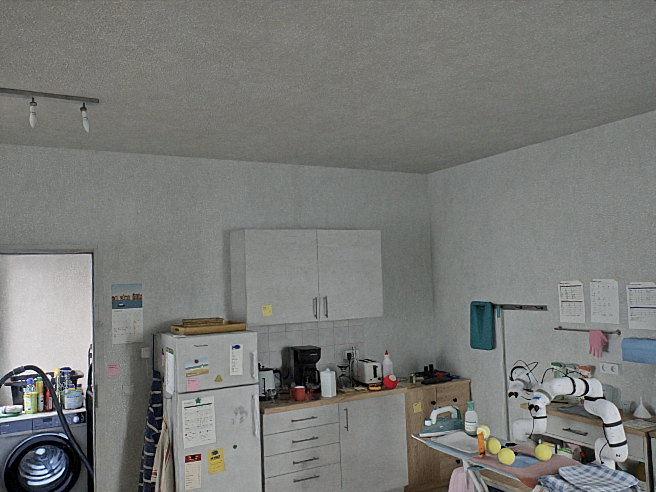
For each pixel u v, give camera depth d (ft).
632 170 11.996
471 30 7.431
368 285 15.344
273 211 15.334
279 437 12.949
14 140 12.107
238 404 12.392
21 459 13.461
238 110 10.552
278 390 13.852
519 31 7.516
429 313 17.640
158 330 13.678
